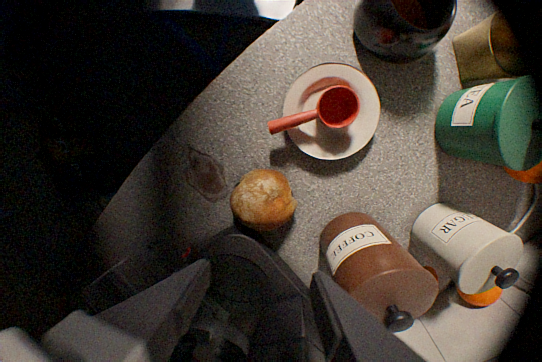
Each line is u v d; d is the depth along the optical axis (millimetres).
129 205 366
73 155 1332
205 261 77
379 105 171
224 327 169
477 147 114
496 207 157
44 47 1412
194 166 286
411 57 134
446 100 148
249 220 222
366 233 178
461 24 115
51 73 1487
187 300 53
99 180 1558
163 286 56
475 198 168
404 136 185
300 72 201
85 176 1337
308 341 185
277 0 296
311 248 273
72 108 1527
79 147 1413
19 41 1531
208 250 284
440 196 188
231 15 341
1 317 581
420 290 113
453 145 146
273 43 198
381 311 129
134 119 1336
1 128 1048
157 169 311
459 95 130
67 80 1439
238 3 318
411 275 113
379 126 192
